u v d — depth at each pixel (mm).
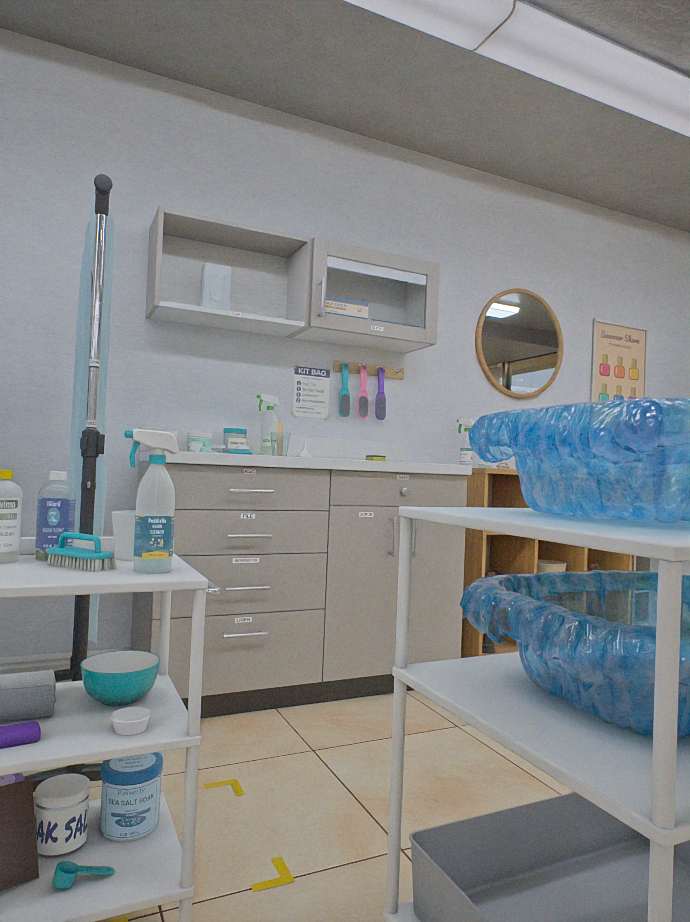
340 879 1309
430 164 3032
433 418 3038
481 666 1109
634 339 3619
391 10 2012
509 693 977
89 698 1232
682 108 2475
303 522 2192
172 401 2509
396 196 2951
